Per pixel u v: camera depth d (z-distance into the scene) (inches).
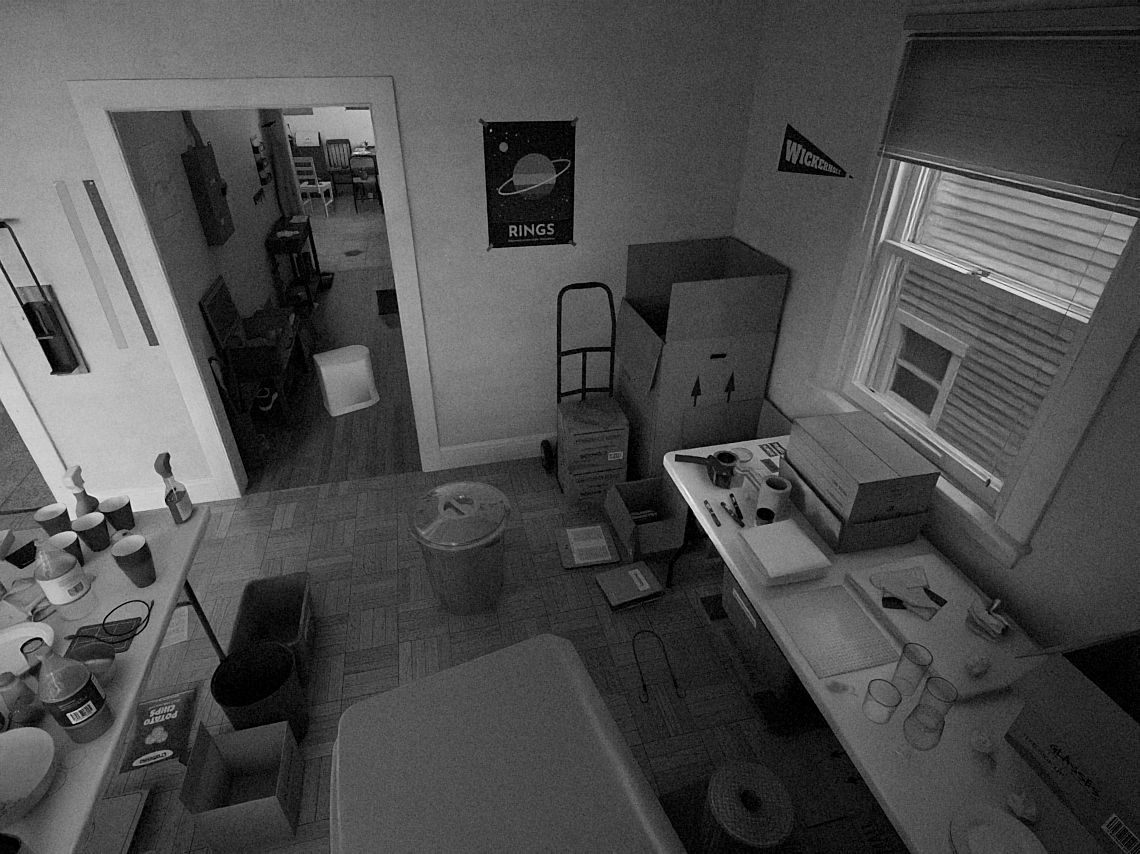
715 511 94.19
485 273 129.73
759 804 71.11
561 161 121.61
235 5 97.97
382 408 177.10
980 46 72.21
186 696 98.81
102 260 112.02
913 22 79.81
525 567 123.64
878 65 90.77
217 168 160.80
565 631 110.25
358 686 100.92
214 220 154.76
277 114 242.50
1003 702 67.00
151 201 112.55
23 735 60.95
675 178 128.70
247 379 155.44
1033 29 67.45
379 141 111.80
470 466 152.95
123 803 83.83
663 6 111.93
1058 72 64.15
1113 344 63.36
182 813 84.37
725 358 123.96
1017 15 66.47
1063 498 71.27
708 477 101.51
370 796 50.16
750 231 131.12
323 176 407.61
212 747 82.49
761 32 118.01
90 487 133.83
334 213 376.58
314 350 210.27
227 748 84.67
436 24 105.40
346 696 99.39
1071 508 70.50
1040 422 73.06
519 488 145.42
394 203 117.78
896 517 84.81
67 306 114.57
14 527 134.00
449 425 146.69
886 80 89.63
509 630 110.45
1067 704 54.06
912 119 83.06
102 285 114.09
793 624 75.97
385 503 140.78
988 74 71.55
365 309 242.23
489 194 121.69
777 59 114.61
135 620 76.48
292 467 152.69
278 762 88.70
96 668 70.41
